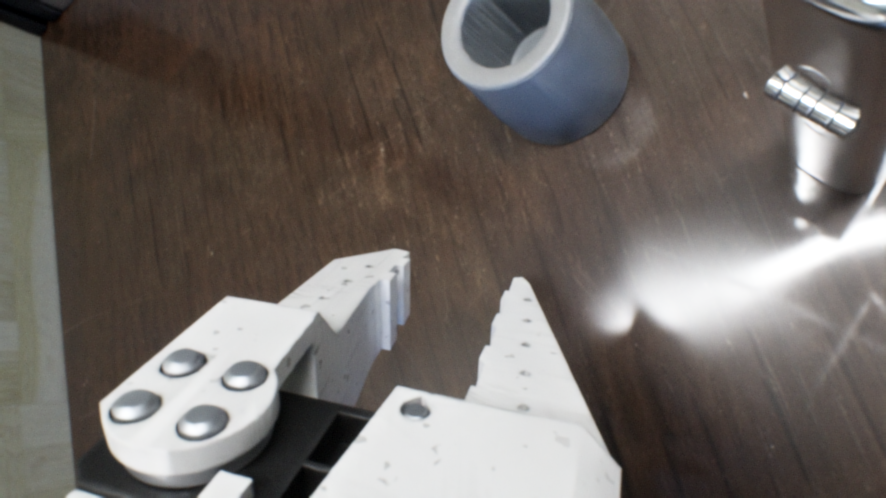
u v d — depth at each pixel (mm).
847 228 161
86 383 336
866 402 154
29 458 316
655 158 189
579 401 98
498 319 124
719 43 184
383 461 76
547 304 202
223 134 300
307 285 133
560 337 198
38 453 321
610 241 194
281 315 100
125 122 347
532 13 193
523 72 164
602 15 180
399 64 247
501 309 134
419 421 83
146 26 348
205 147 306
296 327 97
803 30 88
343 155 257
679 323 180
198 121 311
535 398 99
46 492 317
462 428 82
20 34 404
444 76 235
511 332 119
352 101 258
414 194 235
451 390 217
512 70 166
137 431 75
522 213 211
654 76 193
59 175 379
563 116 186
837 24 80
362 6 262
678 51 190
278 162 277
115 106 355
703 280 178
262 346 92
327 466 80
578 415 95
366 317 133
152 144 330
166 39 336
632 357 186
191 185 308
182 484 76
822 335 161
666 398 179
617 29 201
